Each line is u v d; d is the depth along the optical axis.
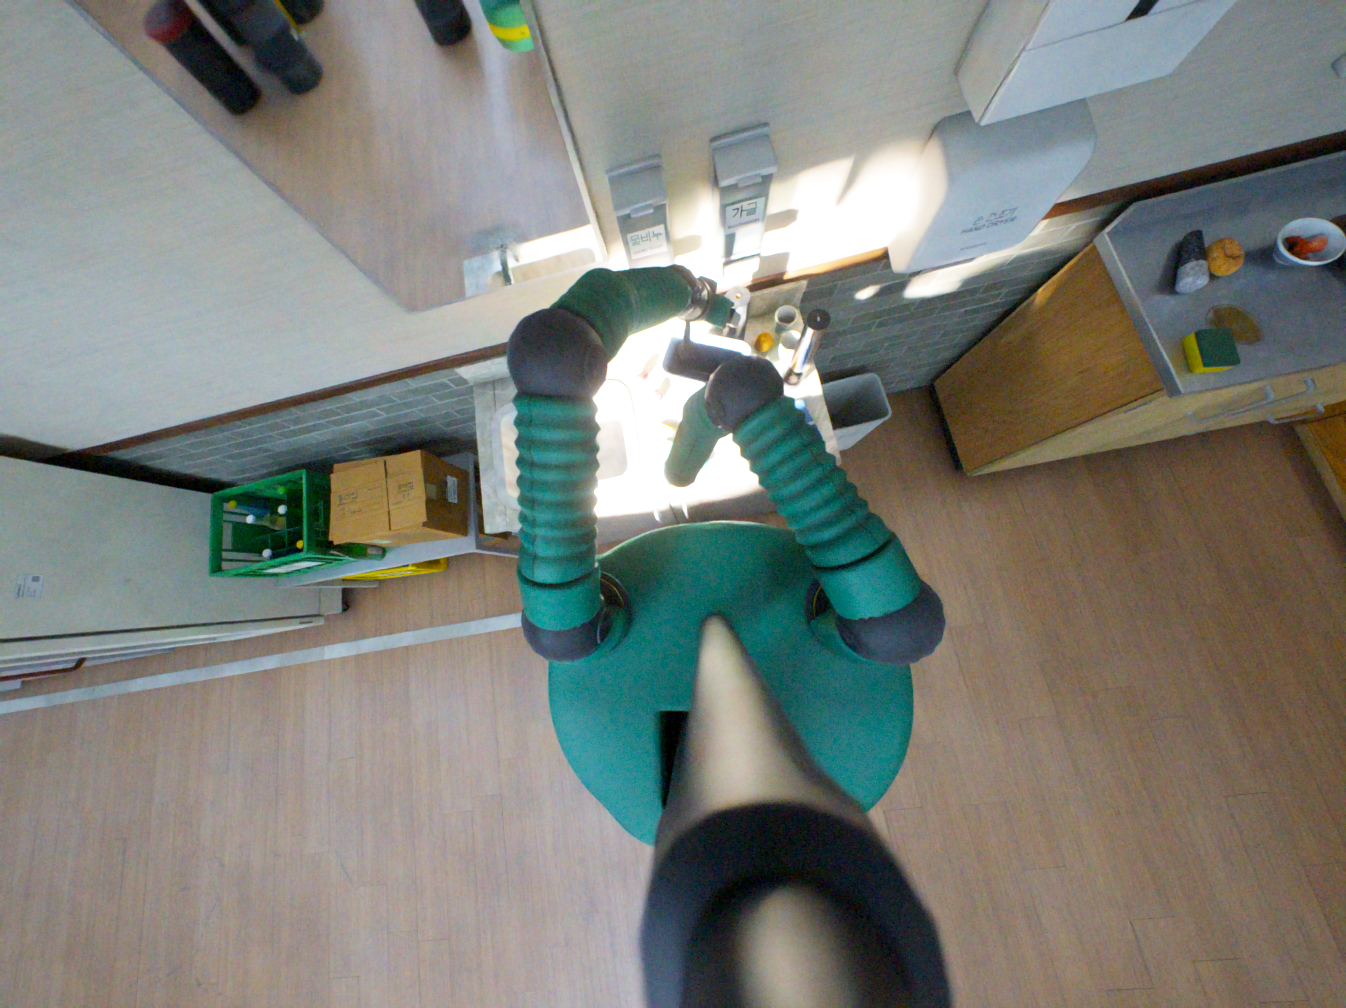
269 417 1.193
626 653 0.576
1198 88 0.700
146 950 1.837
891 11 0.532
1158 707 1.460
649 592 0.588
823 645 0.540
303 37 0.455
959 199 0.690
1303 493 1.516
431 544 1.500
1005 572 1.613
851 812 0.077
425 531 1.312
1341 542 1.472
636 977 1.540
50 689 2.179
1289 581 1.473
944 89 0.634
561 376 0.327
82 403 1.001
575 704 0.574
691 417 0.514
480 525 1.734
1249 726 1.413
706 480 1.023
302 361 0.987
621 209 0.656
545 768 1.730
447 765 1.793
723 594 0.571
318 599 1.822
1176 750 1.430
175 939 1.827
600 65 0.536
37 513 1.087
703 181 0.714
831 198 0.791
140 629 1.249
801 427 0.409
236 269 0.729
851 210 0.825
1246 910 1.326
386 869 1.749
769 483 0.428
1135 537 1.570
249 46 0.455
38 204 0.583
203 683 2.050
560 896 1.630
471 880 1.690
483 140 0.582
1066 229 0.984
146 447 1.238
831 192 0.778
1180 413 1.125
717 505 1.361
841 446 1.716
